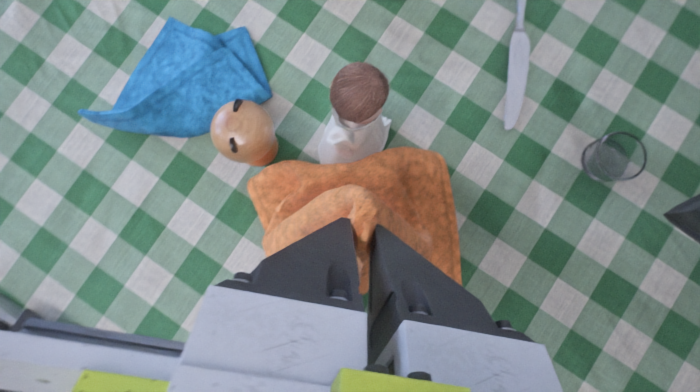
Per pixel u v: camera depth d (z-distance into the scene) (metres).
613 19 0.411
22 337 0.083
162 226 0.394
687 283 0.383
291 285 0.102
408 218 0.362
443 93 0.405
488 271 0.386
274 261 0.112
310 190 0.342
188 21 0.416
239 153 0.310
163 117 0.375
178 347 0.094
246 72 0.388
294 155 0.400
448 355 0.093
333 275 0.116
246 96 0.385
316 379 0.081
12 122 0.407
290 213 0.373
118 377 0.080
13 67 0.413
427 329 0.097
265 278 0.103
